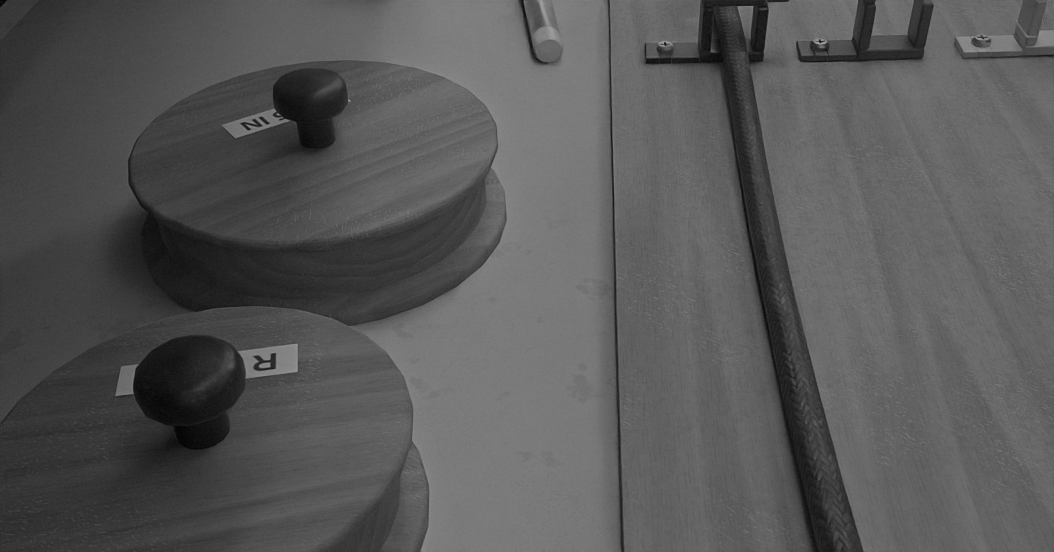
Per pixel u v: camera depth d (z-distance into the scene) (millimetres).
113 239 466
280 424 325
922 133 481
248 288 419
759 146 457
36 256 458
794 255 415
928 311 388
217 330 359
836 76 524
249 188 425
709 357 372
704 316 389
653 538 313
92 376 344
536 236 461
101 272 449
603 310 421
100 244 464
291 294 417
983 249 415
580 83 565
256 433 323
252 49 603
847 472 331
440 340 410
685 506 322
